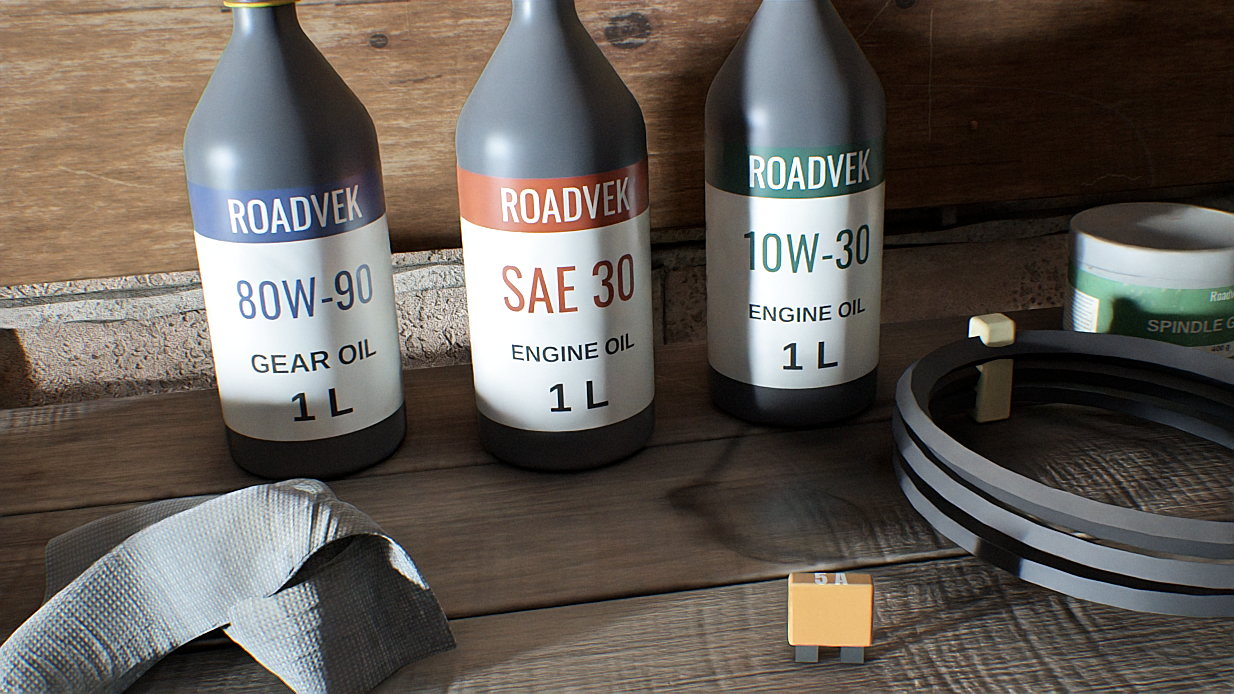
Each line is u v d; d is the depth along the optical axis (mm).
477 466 640
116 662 476
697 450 647
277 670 459
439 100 732
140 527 531
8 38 685
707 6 739
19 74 692
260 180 574
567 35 581
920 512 554
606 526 580
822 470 622
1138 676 467
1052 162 806
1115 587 479
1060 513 485
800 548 557
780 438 656
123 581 474
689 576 540
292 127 574
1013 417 668
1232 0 789
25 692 462
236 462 643
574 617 515
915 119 782
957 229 864
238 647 505
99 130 708
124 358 812
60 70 695
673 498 602
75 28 689
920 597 519
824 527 572
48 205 718
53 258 728
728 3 740
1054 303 903
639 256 610
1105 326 709
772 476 618
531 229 583
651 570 545
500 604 526
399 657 482
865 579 468
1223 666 470
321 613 457
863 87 616
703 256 847
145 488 631
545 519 588
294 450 620
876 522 575
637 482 618
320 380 610
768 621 507
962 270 883
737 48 631
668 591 534
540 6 577
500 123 575
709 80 754
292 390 609
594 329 602
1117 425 655
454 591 536
